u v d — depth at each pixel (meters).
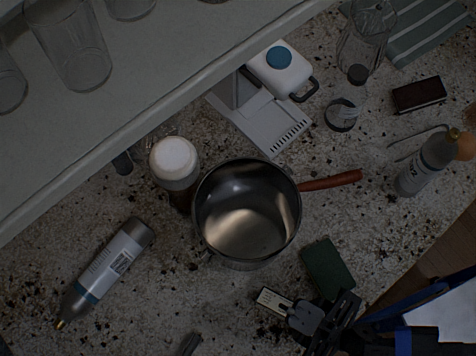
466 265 1.894
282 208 0.995
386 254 1.000
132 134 0.568
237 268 0.947
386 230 1.018
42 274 0.986
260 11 0.619
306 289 0.978
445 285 1.667
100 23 0.615
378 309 1.843
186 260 0.999
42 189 0.534
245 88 1.027
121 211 1.035
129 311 0.962
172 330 0.950
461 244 1.925
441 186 1.050
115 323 0.953
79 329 0.948
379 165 1.068
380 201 1.040
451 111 1.115
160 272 0.991
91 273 0.930
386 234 1.015
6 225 0.519
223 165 0.886
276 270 0.992
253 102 1.098
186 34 0.607
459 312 0.996
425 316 0.996
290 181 0.873
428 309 1.001
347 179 1.031
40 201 0.533
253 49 0.611
